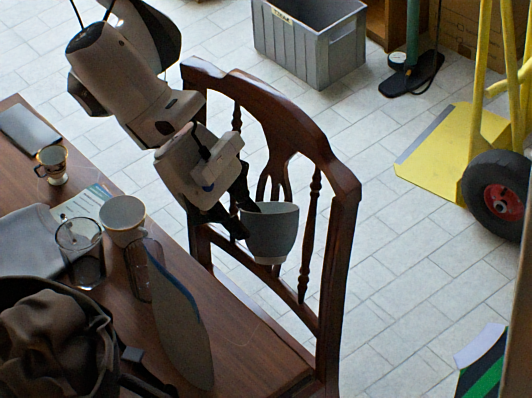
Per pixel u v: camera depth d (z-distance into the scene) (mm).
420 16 3626
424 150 3307
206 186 1666
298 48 3468
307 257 2163
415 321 2895
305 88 3530
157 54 1705
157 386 1882
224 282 2450
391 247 3069
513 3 3356
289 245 1720
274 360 1906
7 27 3835
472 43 3538
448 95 3472
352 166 3286
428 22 3671
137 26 1698
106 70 1596
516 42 3494
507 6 2675
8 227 2135
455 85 3502
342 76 3541
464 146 3310
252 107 2117
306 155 2037
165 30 1699
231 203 2303
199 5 3853
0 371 1767
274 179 2168
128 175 3313
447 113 3409
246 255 2343
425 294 2952
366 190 3218
